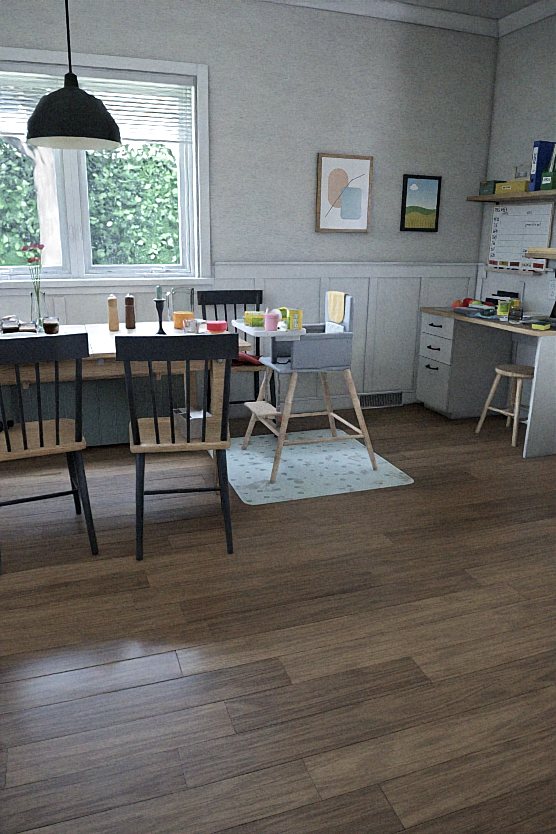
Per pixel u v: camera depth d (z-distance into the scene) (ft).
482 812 4.342
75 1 10.678
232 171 12.443
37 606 6.759
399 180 13.707
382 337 14.684
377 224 13.829
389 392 15.014
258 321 10.076
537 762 4.775
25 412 11.107
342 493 9.930
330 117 12.793
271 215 12.968
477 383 13.994
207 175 12.250
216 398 9.290
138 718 5.196
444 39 13.128
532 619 6.643
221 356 7.133
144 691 5.515
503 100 13.605
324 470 10.892
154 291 12.549
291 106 12.464
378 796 4.477
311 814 4.327
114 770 4.666
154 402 7.265
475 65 13.534
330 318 11.007
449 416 14.173
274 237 13.124
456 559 7.906
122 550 8.021
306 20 12.078
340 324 10.672
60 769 4.659
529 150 13.010
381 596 7.067
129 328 10.453
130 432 7.990
